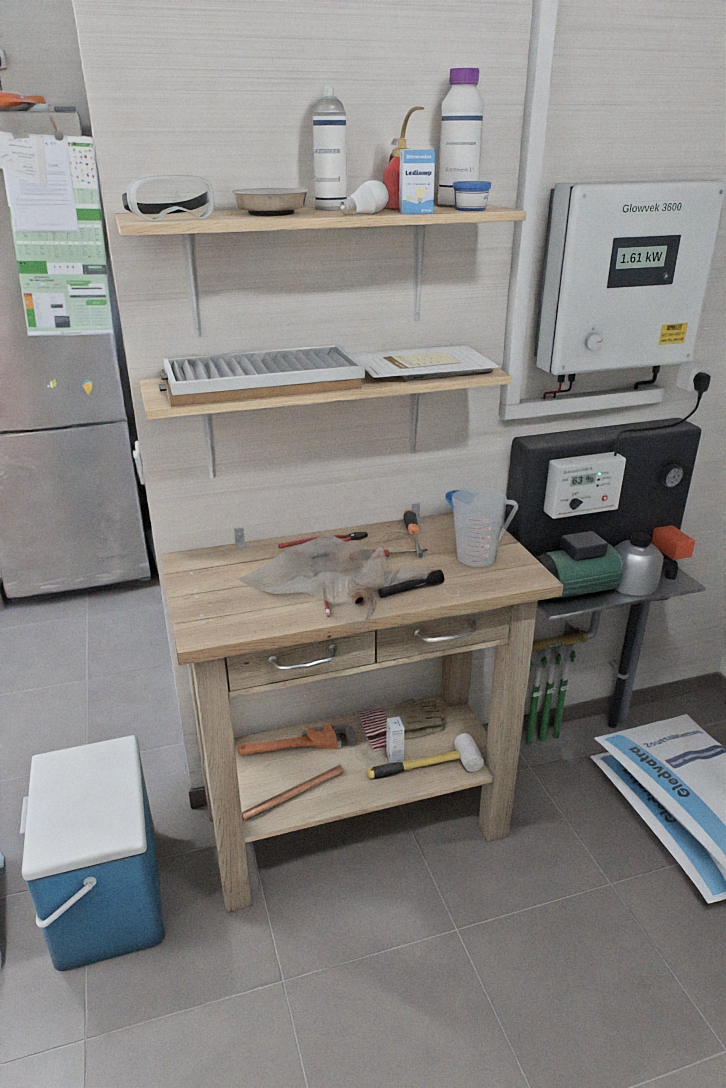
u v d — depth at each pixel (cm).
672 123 182.0
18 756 253.4
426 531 202.1
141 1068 168.9
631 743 233.1
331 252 172.2
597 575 206.7
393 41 156.8
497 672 197.5
